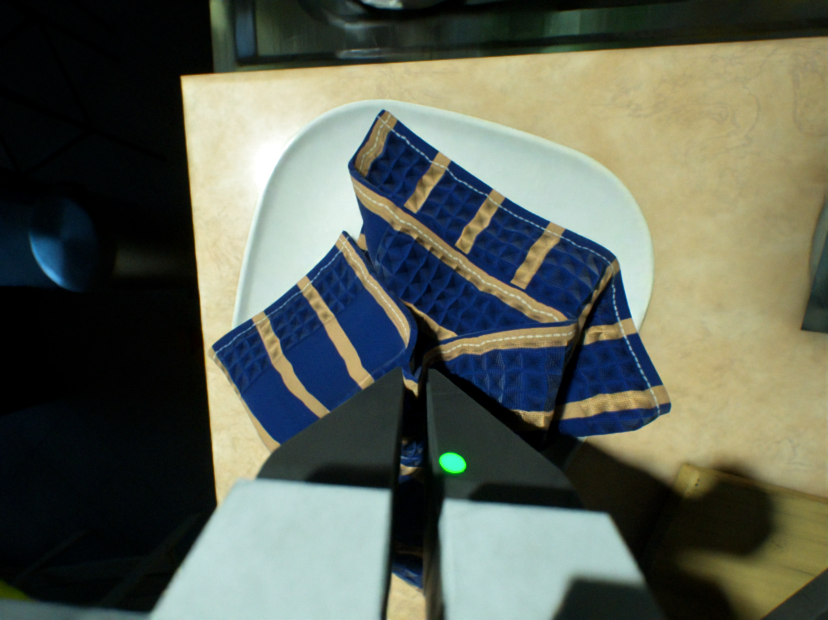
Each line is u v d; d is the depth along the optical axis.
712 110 0.117
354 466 0.050
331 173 0.131
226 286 0.159
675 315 0.131
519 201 0.123
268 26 0.168
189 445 1.291
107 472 1.383
